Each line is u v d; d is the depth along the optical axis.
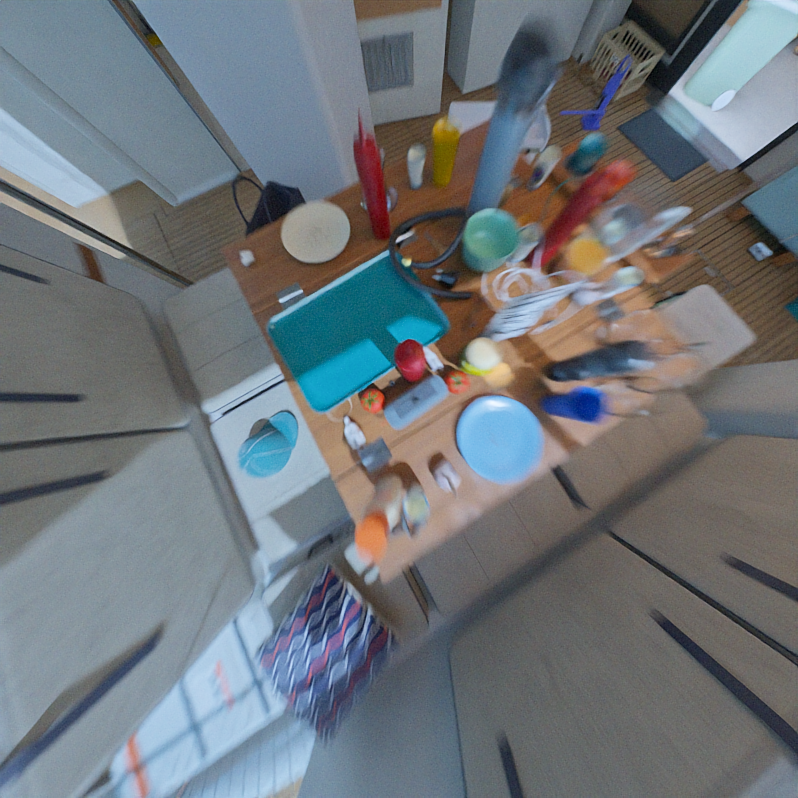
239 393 0.710
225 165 1.361
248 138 0.980
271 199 1.052
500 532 0.630
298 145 0.978
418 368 0.279
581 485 0.660
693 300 0.879
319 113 0.851
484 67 1.445
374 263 0.473
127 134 1.081
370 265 0.471
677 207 1.381
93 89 0.940
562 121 1.503
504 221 0.436
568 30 1.443
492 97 1.542
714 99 1.488
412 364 0.264
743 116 1.513
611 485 0.659
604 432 0.678
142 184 1.412
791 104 1.533
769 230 1.352
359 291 0.468
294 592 0.608
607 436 0.675
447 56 1.612
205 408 0.702
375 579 0.612
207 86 0.821
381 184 0.375
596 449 0.670
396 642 0.534
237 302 0.758
